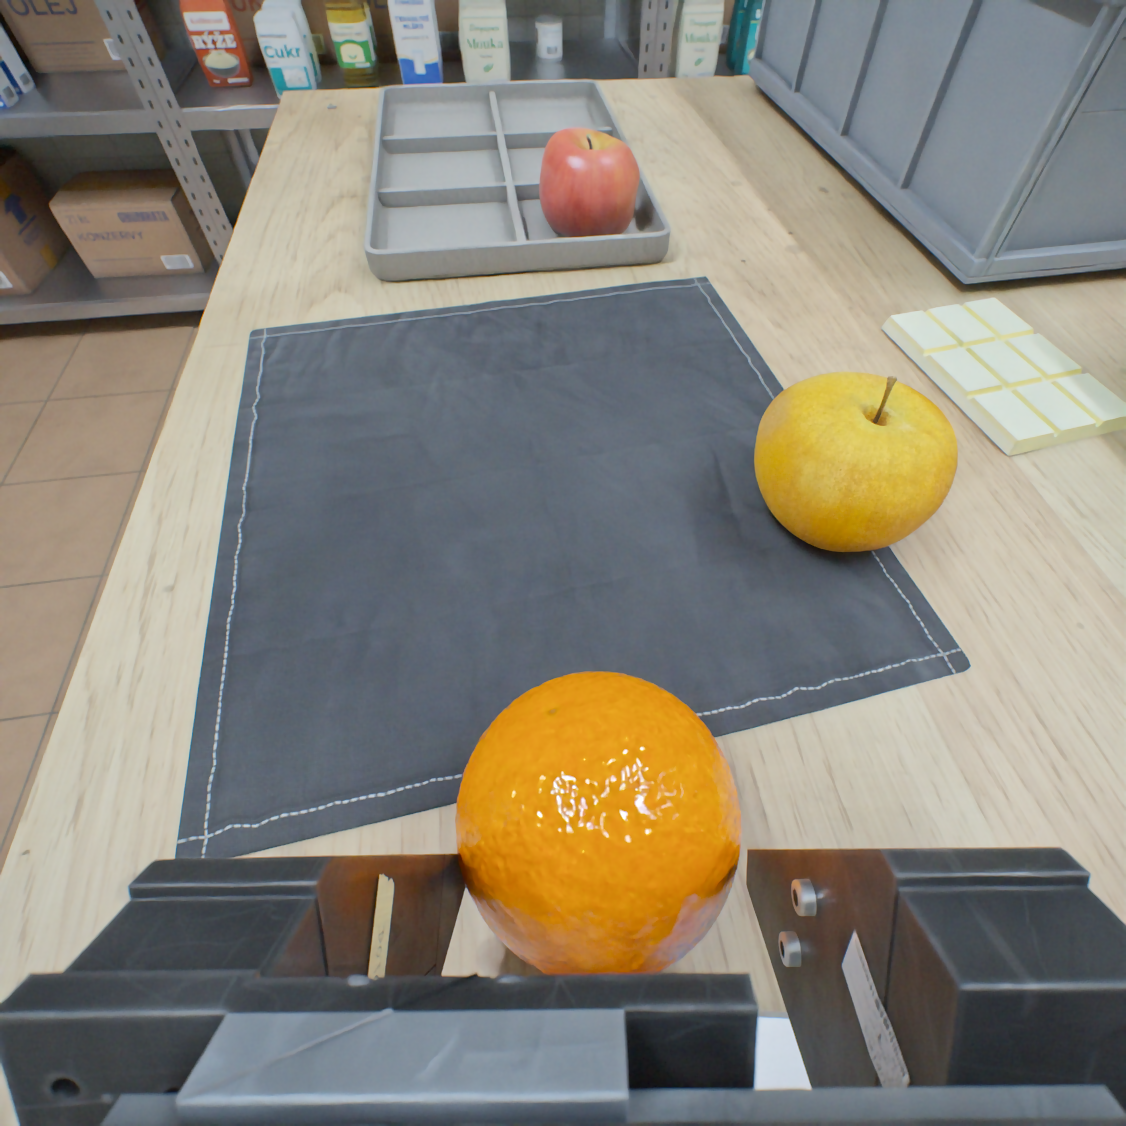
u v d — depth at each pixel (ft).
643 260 1.383
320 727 0.736
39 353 5.662
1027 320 1.298
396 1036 0.197
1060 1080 0.231
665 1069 0.210
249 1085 0.184
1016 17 1.138
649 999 0.208
